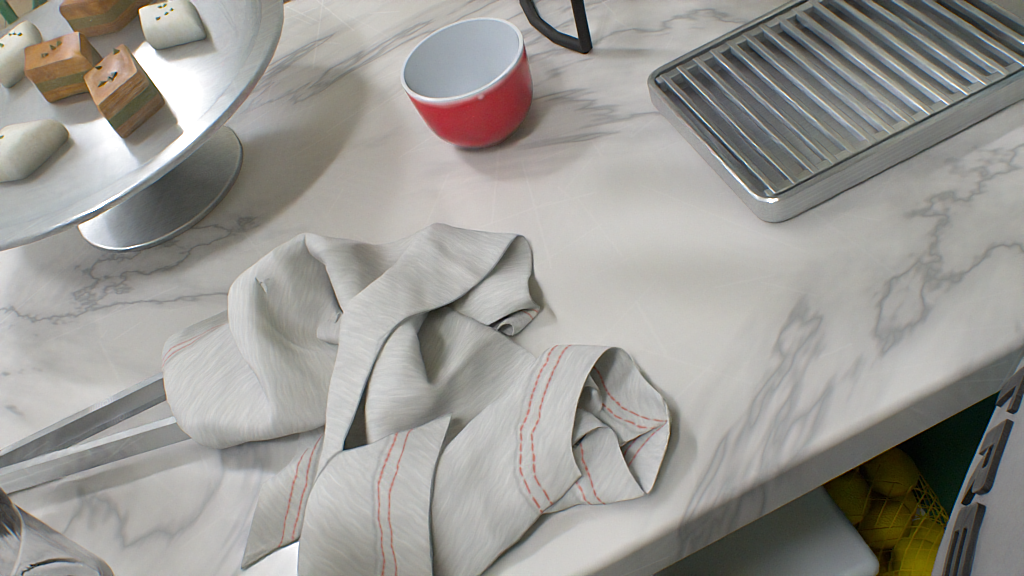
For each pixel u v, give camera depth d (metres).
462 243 0.478
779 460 0.370
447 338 0.441
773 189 0.436
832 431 0.372
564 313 0.450
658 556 0.379
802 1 0.518
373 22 0.673
